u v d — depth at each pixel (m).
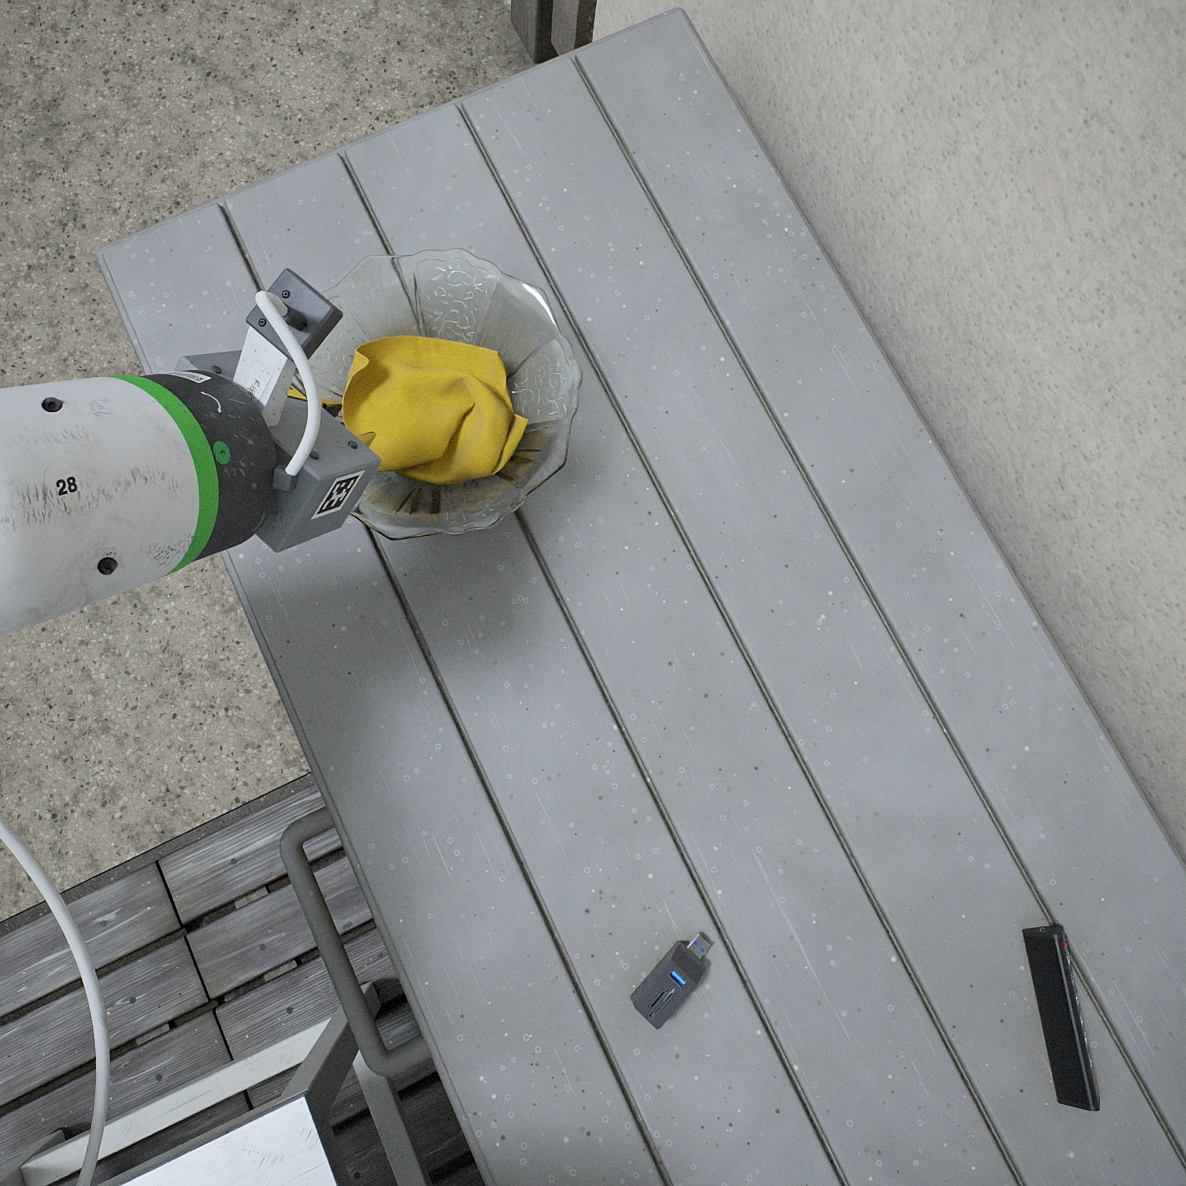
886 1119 0.731
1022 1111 0.733
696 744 0.785
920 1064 0.739
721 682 0.795
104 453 0.442
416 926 0.755
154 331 0.853
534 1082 0.733
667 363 0.851
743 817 0.774
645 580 0.812
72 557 0.425
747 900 0.761
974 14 0.691
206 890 1.346
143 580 0.489
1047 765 0.784
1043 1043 0.742
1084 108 0.638
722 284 0.867
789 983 0.749
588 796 0.776
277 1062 1.178
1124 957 0.755
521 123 0.898
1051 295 0.741
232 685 1.410
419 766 0.780
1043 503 0.862
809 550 0.819
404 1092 1.313
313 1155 0.873
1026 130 0.693
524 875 0.767
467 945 0.753
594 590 0.810
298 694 0.790
